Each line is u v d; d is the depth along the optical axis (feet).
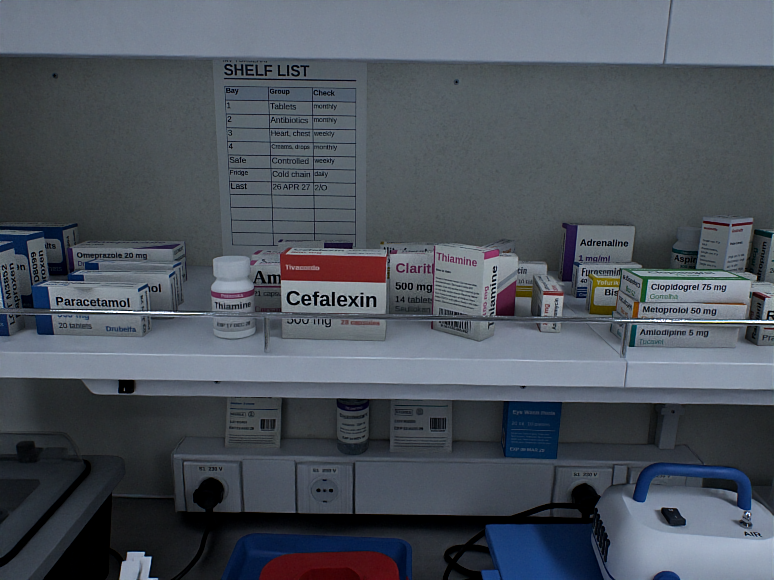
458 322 1.912
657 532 1.936
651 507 2.063
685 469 2.048
